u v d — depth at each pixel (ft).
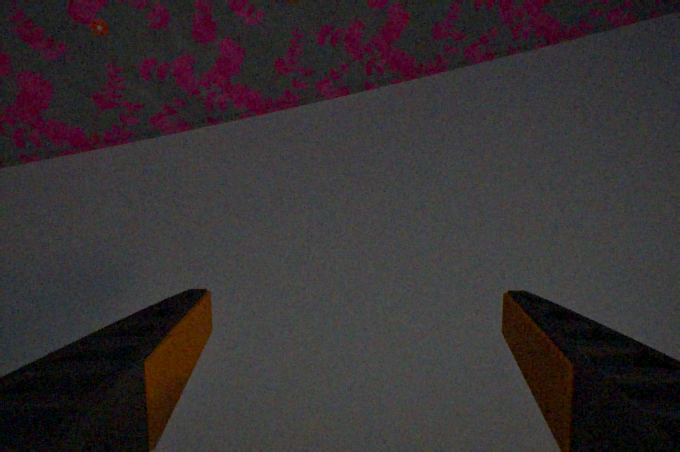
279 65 1.690
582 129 1.556
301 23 1.636
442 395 0.980
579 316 0.410
